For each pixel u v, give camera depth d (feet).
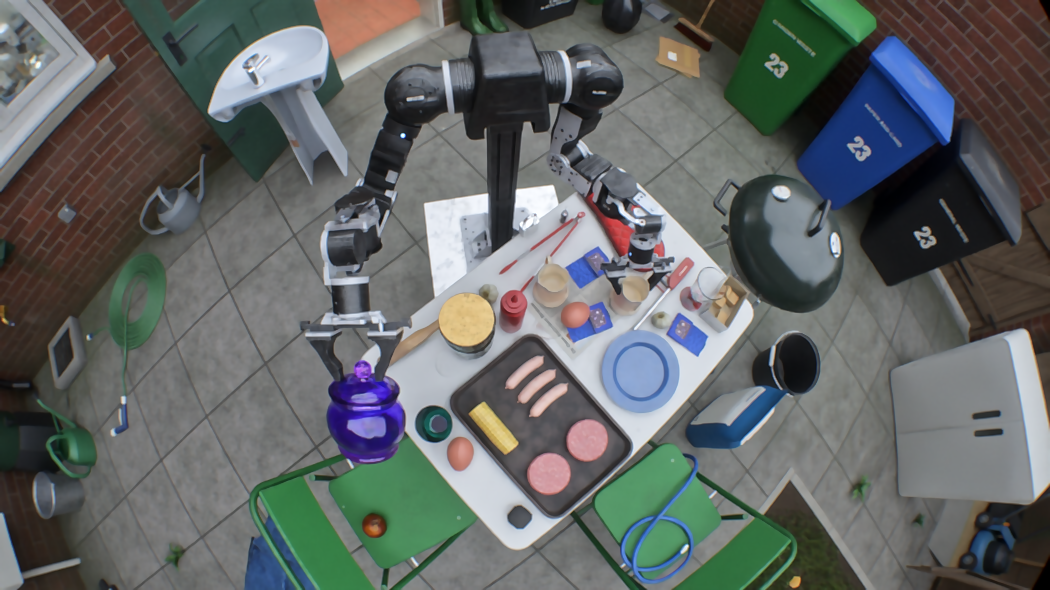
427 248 5.935
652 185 6.445
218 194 6.191
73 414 4.566
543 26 7.783
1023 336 2.759
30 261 3.610
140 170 4.857
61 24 2.220
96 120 3.509
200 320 5.419
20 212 3.057
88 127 3.452
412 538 3.365
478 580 4.446
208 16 3.440
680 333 3.160
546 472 2.770
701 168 6.634
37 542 3.038
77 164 3.632
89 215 4.376
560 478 2.759
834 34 4.109
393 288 5.721
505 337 3.152
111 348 5.110
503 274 3.317
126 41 3.119
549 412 2.967
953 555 3.821
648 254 2.707
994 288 4.725
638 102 7.083
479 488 2.773
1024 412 2.360
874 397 5.307
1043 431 2.241
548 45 7.542
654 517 3.442
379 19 7.828
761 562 2.487
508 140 2.503
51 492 3.609
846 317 5.811
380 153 2.165
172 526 4.228
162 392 4.971
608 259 3.349
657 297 3.298
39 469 3.627
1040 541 3.018
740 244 3.501
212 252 5.813
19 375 4.241
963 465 3.243
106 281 5.521
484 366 3.074
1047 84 2.146
